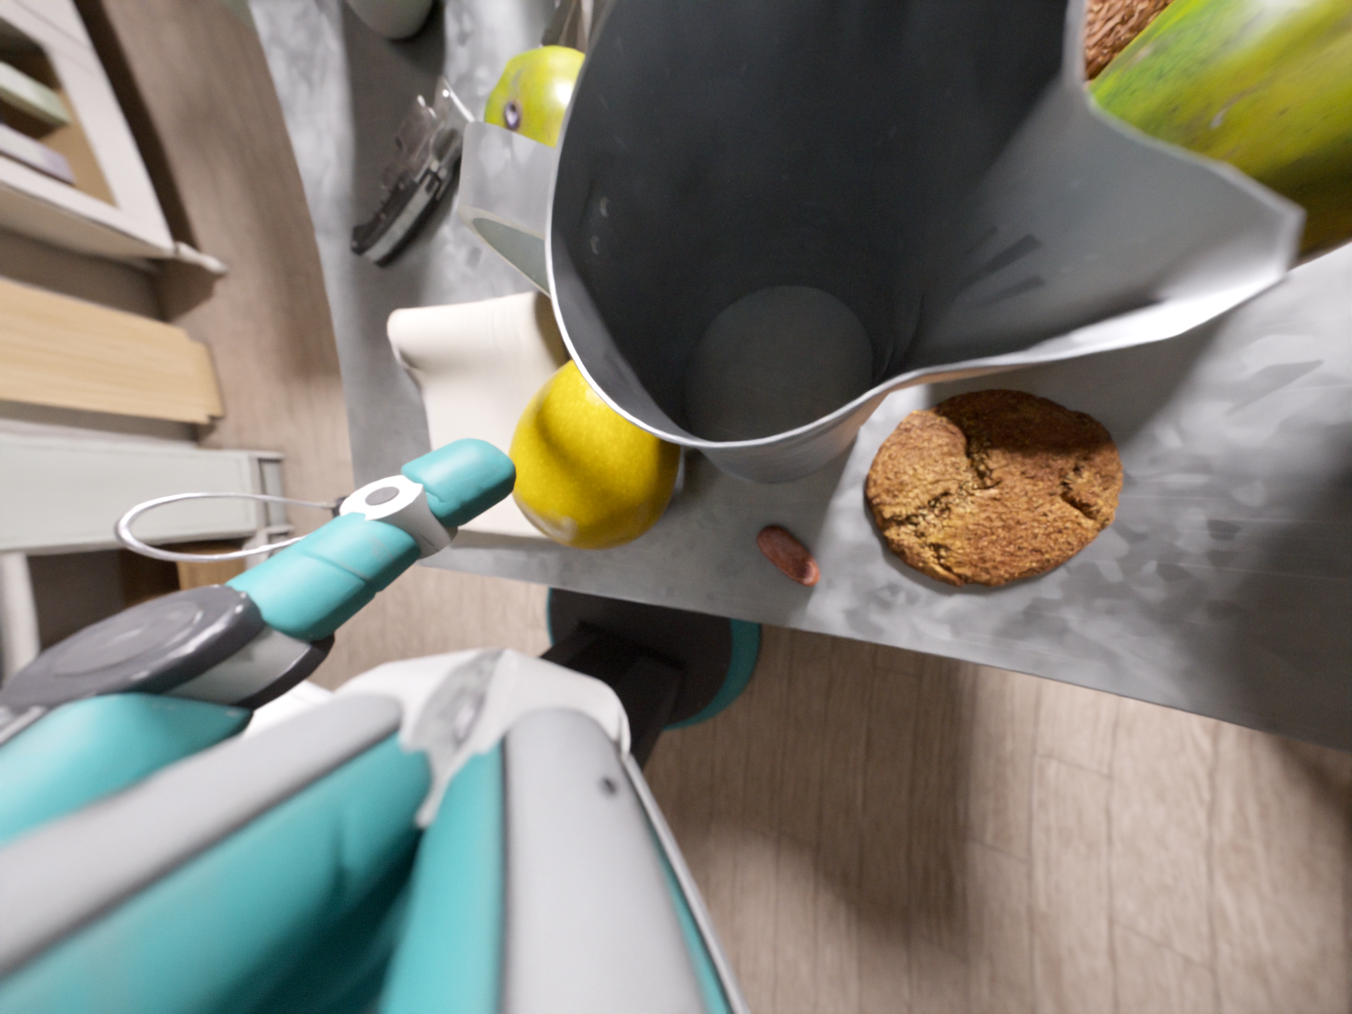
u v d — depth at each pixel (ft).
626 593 0.751
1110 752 2.619
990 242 0.201
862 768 3.120
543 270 0.409
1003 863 2.888
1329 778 2.401
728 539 0.668
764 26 0.228
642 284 0.339
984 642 0.558
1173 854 2.613
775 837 3.441
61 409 4.902
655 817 0.174
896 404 0.560
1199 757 2.512
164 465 4.357
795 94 0.254
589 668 2.362
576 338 0.247
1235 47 0.316
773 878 3.490
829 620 0.625
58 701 0.181
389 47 0.779
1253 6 0.315
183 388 5.108
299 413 4.936
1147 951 2.724
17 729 0.172
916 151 0.236
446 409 0.819
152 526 4.335
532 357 0.699
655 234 0.316
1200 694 0.503
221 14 4.353
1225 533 0.480
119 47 4.809
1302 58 0.309
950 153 0.215
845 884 3.279
